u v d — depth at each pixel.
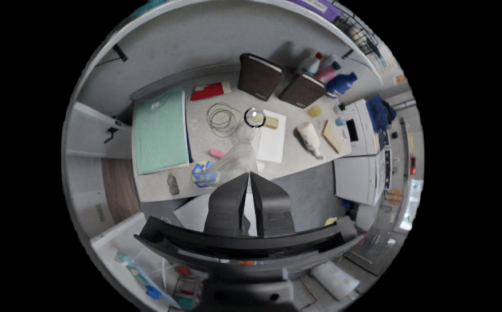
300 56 0.384
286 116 0.506
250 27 0.223
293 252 0.058
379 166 0.695
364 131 0.807
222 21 0.179
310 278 1.280
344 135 0.558
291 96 0.446
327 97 0.566
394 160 0.548
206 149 0.450
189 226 0.510
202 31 0.207
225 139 0.462
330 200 1.563
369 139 0.750
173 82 0.423
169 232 0.052
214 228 0.059
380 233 0.562
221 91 0.458
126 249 0.488
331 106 0.566
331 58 0.329
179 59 0.310
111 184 1.032
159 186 0.412
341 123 0.574
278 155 0.489
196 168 0.377
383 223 0.587
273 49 0.353
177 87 0.438
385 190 0.747
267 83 0.366
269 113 0.493
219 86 0.457
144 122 0.369
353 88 0.596
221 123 0.462
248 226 0.545
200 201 0.527
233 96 0.474
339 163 1.391
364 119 0.760
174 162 0.387
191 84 0.449
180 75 0.396
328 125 0.515
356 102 0.799
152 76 0.327
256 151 0.477
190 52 0.295
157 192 0.409
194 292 0.764
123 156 0.883
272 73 0.307
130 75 0.231
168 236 0.054
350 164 1.165
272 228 0.056
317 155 0.501
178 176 0.428
